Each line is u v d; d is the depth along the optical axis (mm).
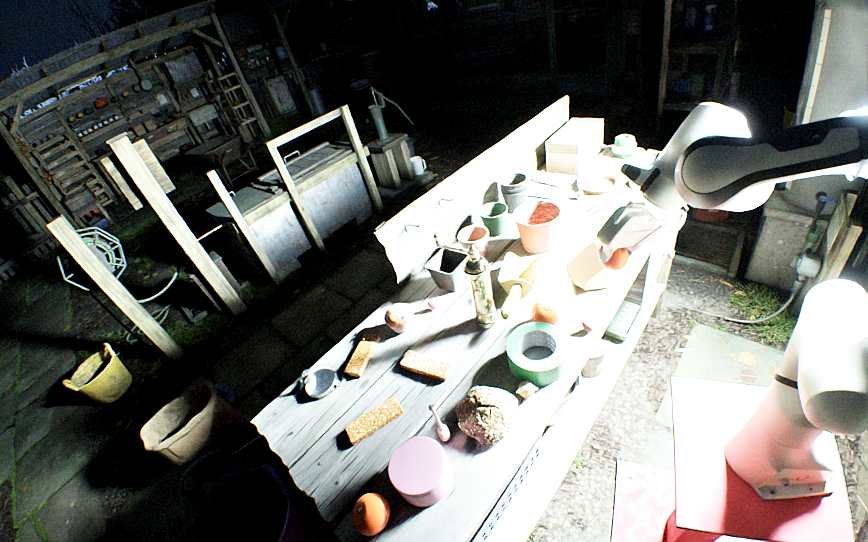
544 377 688
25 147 4125
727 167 429
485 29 5036
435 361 792
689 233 2119
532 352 771
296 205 2552
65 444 1904
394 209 3247
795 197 1444
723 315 1658
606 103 3774
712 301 1729
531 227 947
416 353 821
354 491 624
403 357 839
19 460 1858
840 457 1059
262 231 2511
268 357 2136
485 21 4956
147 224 4691
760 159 402
